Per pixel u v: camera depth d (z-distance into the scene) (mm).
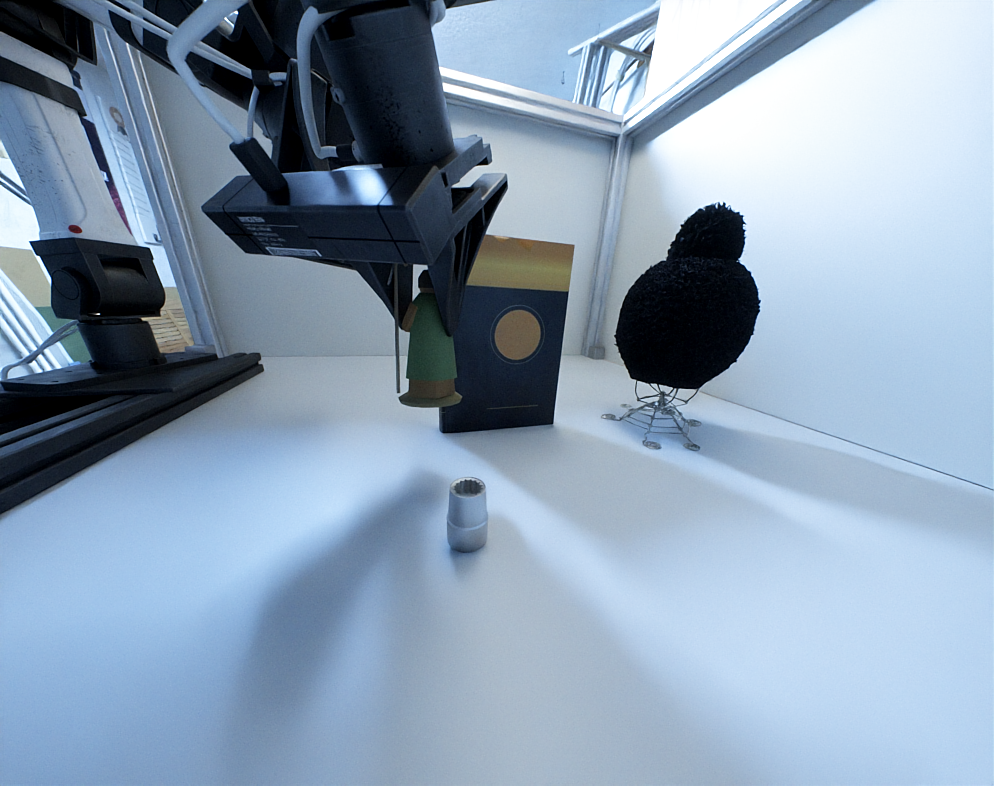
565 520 245
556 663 148
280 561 195
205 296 675
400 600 174
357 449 338
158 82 558
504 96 686
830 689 143
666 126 689
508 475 303
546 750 119
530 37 1700
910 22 357
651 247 751
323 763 113
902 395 379
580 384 653
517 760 116
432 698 133
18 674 134
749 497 288
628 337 388
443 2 141
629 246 824
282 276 714
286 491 262
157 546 202
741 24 494
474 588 184
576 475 309
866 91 393
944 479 339
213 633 153
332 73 147
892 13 369
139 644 147
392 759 115
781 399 504
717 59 534
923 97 351
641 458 351
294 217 131
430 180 118
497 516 246
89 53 335
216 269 676
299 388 532
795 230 473
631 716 130
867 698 141
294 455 319
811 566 213
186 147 597
